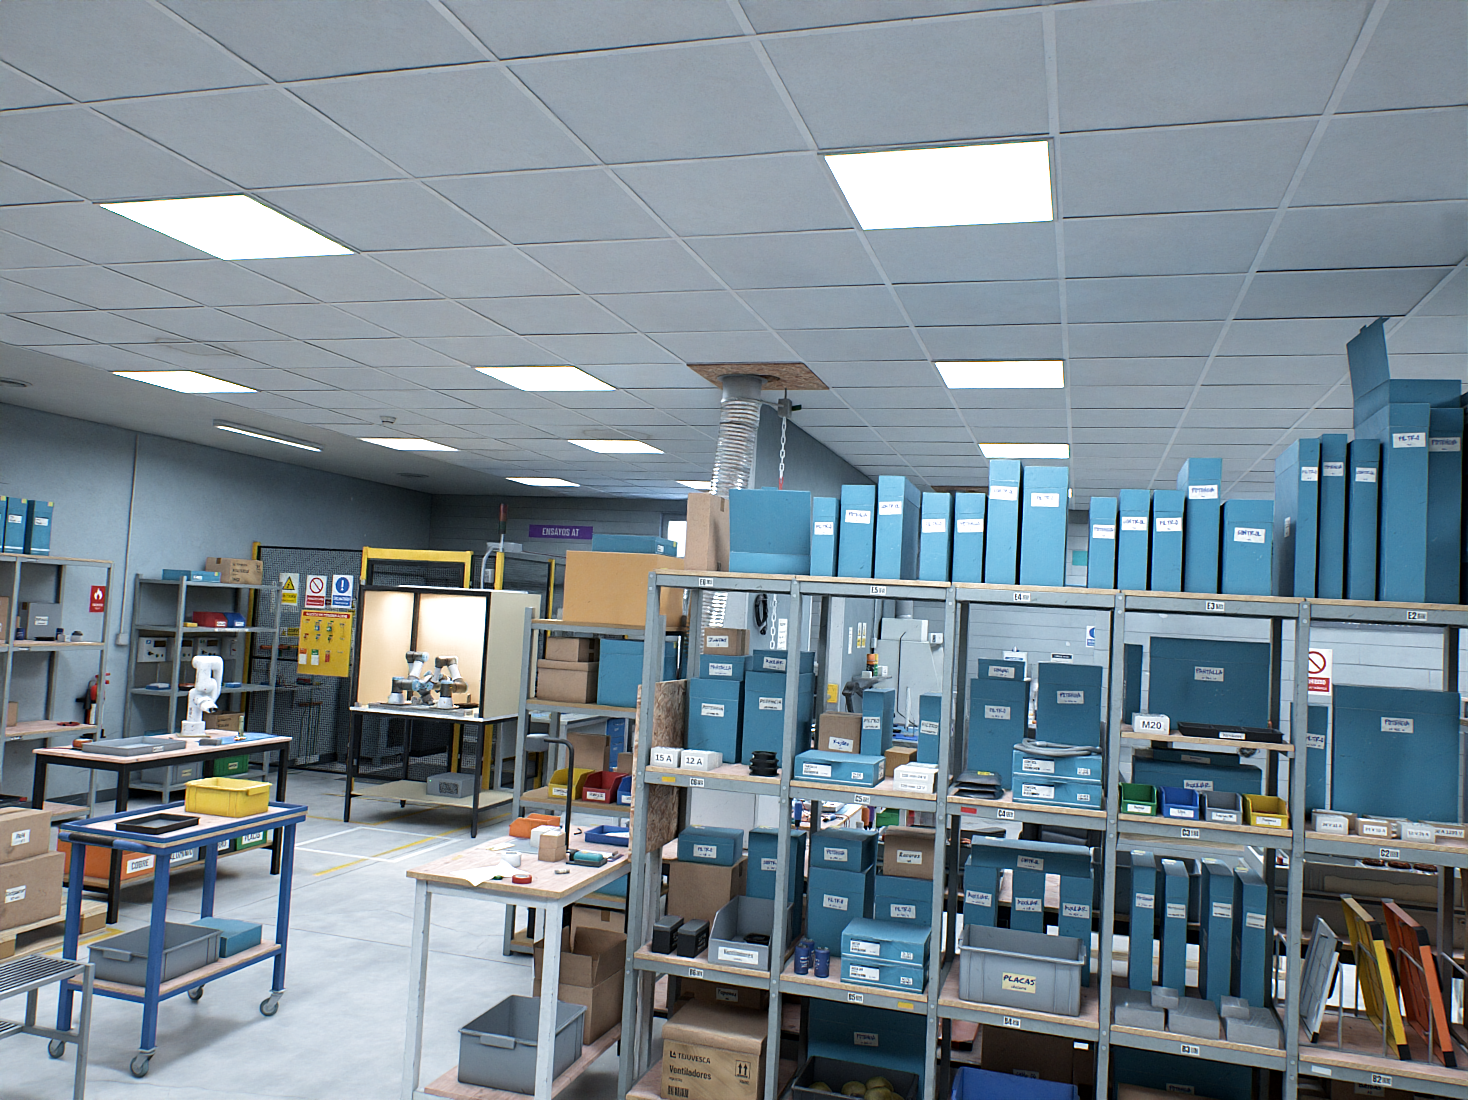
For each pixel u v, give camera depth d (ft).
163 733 30.401
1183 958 12.046
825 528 13.030
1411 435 11.206
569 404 22.849
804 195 10.789
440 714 28.449
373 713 28.999
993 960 11.839
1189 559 11.959
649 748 13.185
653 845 13.715
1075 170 9.862
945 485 32.713
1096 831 18.717
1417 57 7.665
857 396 20.375
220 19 8.057
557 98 9.017
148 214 12.348
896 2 7.339
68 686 28.738
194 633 32.578
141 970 13.739
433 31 8.060
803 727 13.840
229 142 10.280
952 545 12.977
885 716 13.416
